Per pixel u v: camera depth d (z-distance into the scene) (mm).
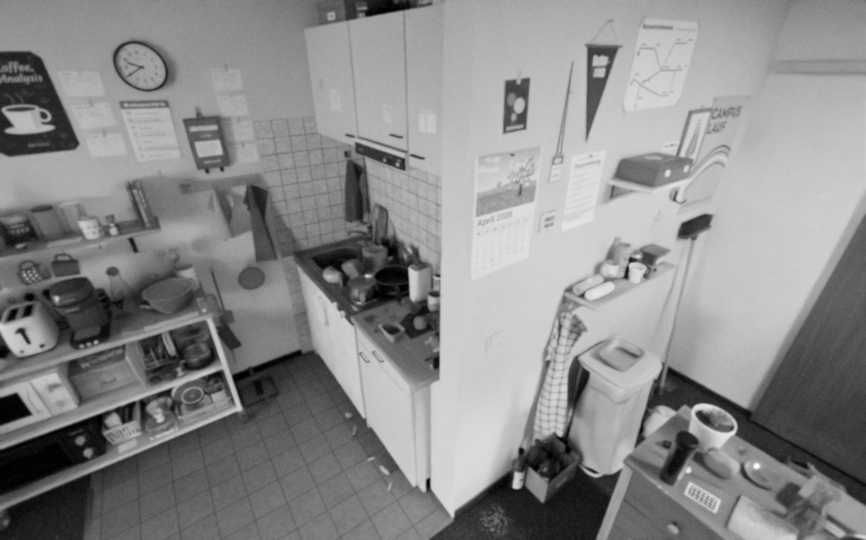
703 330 2707
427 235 2415
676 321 2531
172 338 2467
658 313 2592
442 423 1827
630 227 1898
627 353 2105
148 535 1982
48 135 1869
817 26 1877
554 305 1781
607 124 1472
